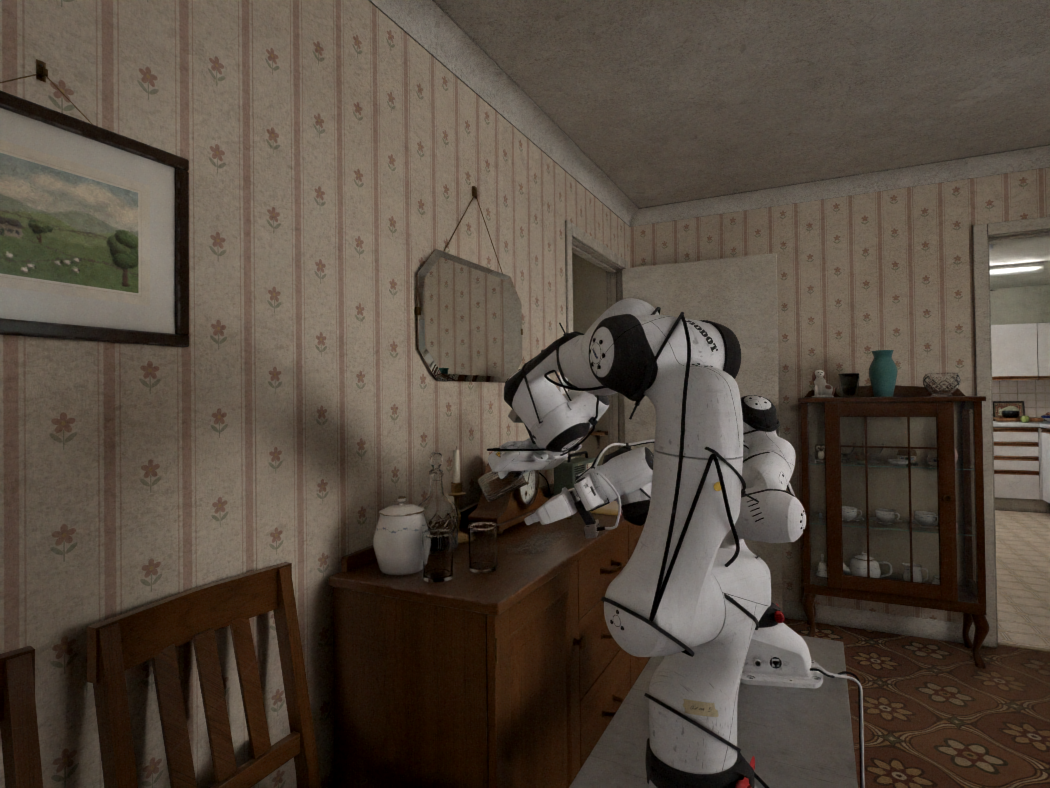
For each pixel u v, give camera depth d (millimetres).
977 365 2906
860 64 2046
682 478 719
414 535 1369
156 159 1032
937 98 2291
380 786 1311
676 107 2336
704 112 2380
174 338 1056
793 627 3152
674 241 3578
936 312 2993
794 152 2789
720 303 3289
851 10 1755
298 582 1321
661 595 672
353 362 1488
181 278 1069
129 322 997
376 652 1318
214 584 1104
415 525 1378
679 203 3495
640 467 1298
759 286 3207
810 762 962
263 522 1241
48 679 893
